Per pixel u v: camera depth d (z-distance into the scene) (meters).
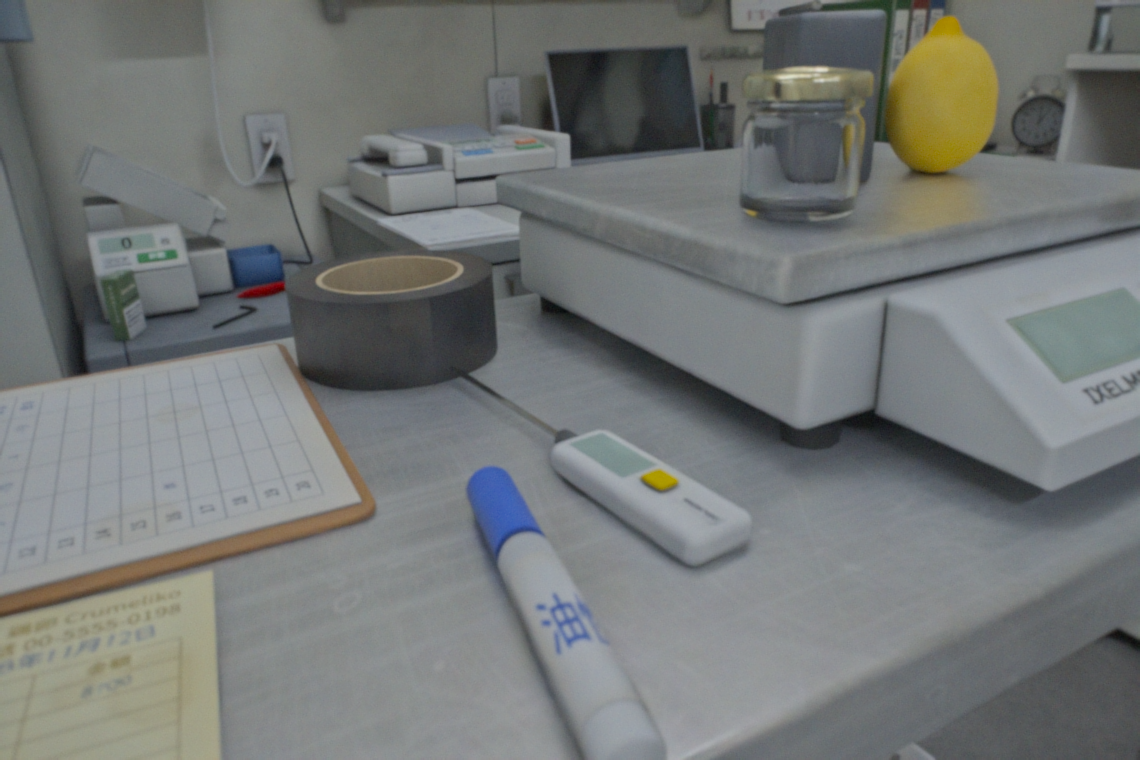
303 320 0.439
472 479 0.314
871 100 0.445
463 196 1.339
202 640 0.249
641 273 0.427
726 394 0.419
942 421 0.331
